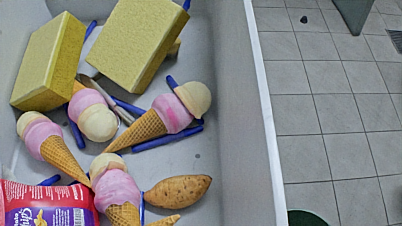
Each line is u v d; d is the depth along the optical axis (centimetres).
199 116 55.9
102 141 54.9
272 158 21.8
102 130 52.9
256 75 26.2
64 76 55.4
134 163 55.5
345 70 138.0
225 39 48.5
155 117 54.0
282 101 129.0
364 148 115.7
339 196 105.6
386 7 166.4
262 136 24.0
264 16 159.1
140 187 53.0
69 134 59.0
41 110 58.4
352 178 109.1
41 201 41.7
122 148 55.1
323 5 165.0
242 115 33.1
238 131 35.7
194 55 69.5
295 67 139.2
